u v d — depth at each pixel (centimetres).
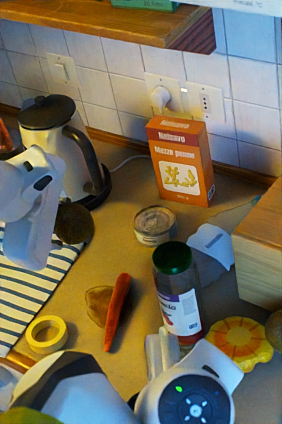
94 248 148.9
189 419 67.2
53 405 62.5
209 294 135.0
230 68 139.2
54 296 141.0
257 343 120.7
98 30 120.6
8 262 149.3
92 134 175.4
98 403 70.7
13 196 114.0
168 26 116.3
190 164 145.7
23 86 180.0
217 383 69.8
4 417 57.0
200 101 148.8
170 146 144.7
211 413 67.8
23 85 179.7
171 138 143.1
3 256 150.8
